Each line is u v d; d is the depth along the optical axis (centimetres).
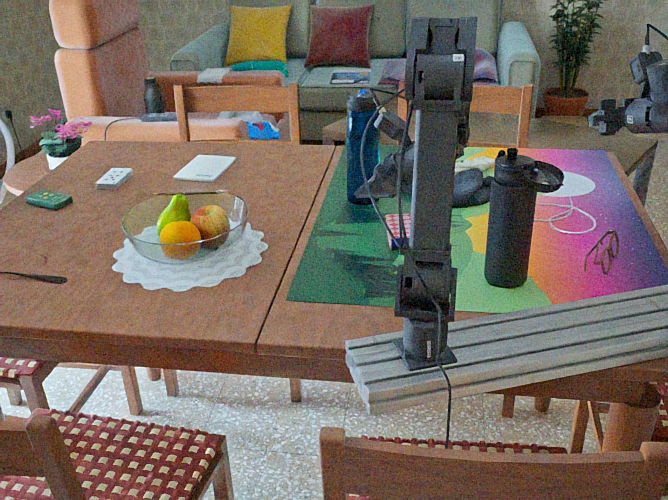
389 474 78.5
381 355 98.1
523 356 96.7
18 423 83.1
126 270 129.7
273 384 218.9
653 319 103.4
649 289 110.5
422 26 90.6
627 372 100.4
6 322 116.2
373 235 138.5
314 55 385.6
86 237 142.6
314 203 153.1
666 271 122.5
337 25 383.0
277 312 115.9
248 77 309.1
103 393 218.0
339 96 357.3
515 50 342.2
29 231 146.0
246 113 306.5
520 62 336.6
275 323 113.1
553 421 200.0
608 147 265.6
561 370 97.8
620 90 417.7
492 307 114.6
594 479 75.7
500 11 391.7
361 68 384.0
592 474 75.3
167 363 121.3
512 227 113.6
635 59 114.9
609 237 134.2
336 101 358.8
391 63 383.5
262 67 388.7
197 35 442.5
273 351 108.9
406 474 78.0
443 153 88.9
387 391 92.0
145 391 218.1
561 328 102.9
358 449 77.8
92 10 255.0
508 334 101.4
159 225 134.2
